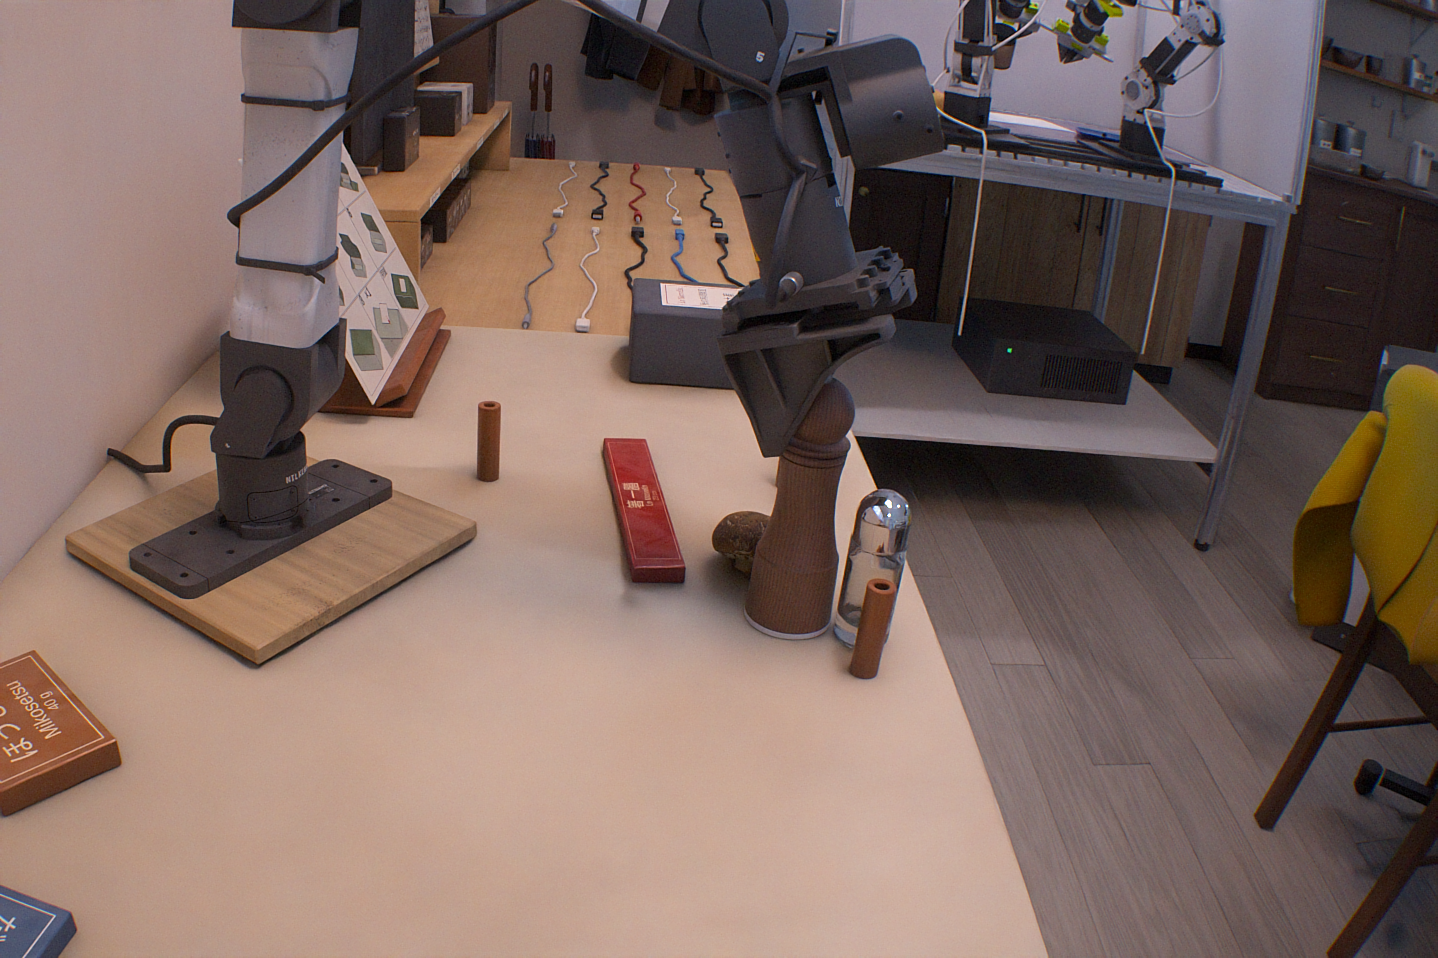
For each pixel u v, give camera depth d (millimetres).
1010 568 2376
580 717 633
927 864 522
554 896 505
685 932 485
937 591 2283
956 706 644
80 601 715
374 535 784
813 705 646
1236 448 2340
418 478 905
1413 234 3169
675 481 916
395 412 1013
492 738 613
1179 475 2872
